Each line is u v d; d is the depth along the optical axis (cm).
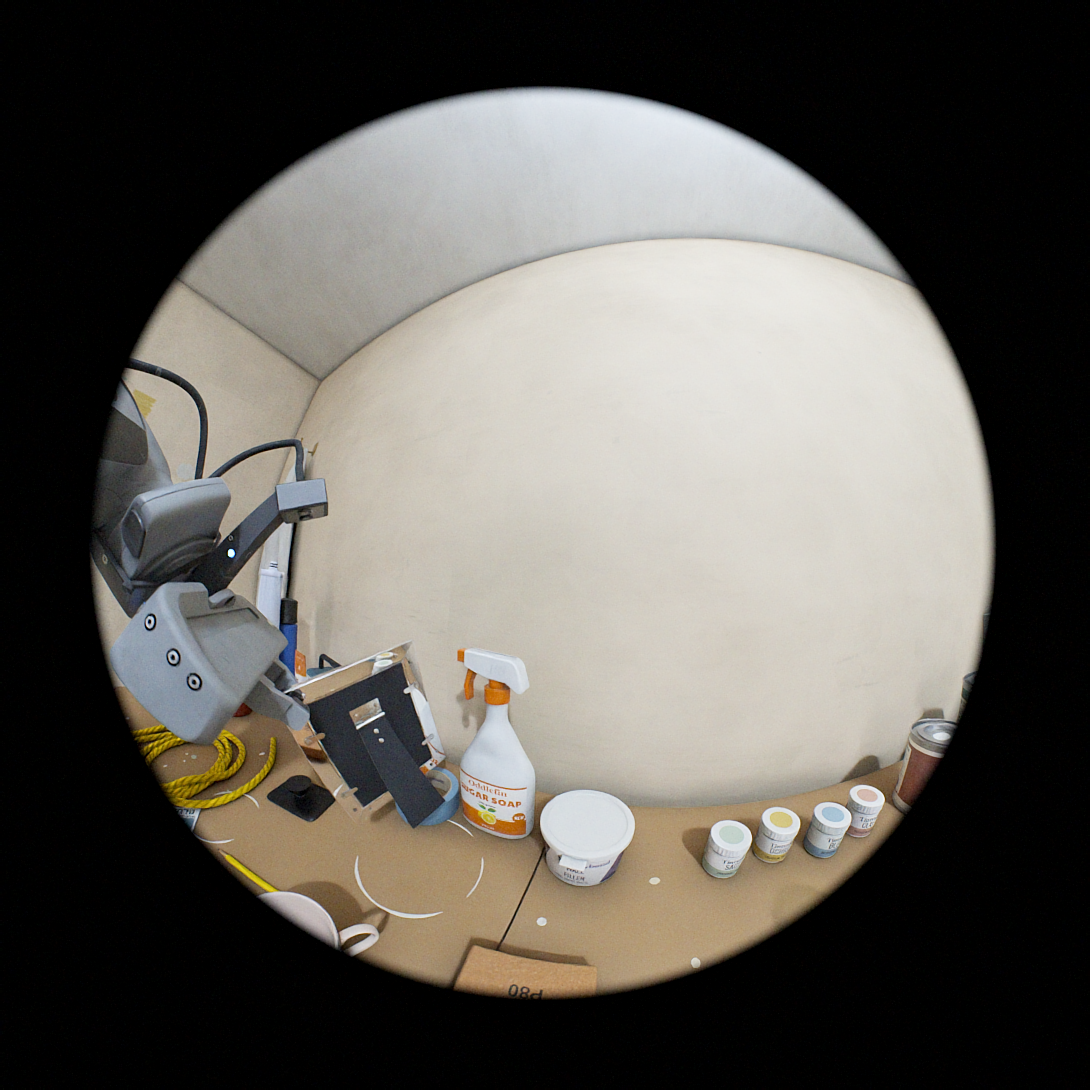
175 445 43.8
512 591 42.3
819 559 26.9
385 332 98.0
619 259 56.2
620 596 36.7
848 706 19.5
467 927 7.6
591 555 39.5
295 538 77.5
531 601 40.9
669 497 37.3
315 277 55.7
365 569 56.2
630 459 40.7
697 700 29.5
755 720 25.5
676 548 35.5
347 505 65.5
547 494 44.1
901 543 20.1
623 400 43.5
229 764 14.0
